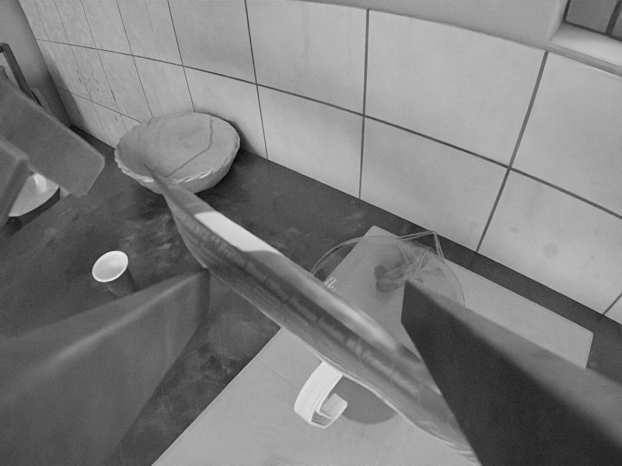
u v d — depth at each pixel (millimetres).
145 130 695
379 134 489
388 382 96
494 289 465
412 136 458
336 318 98
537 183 387
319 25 432
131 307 69
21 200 992
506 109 359
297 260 513
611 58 274
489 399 58
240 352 422
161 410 375
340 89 479
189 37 591
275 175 646
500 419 54
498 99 358
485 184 434
